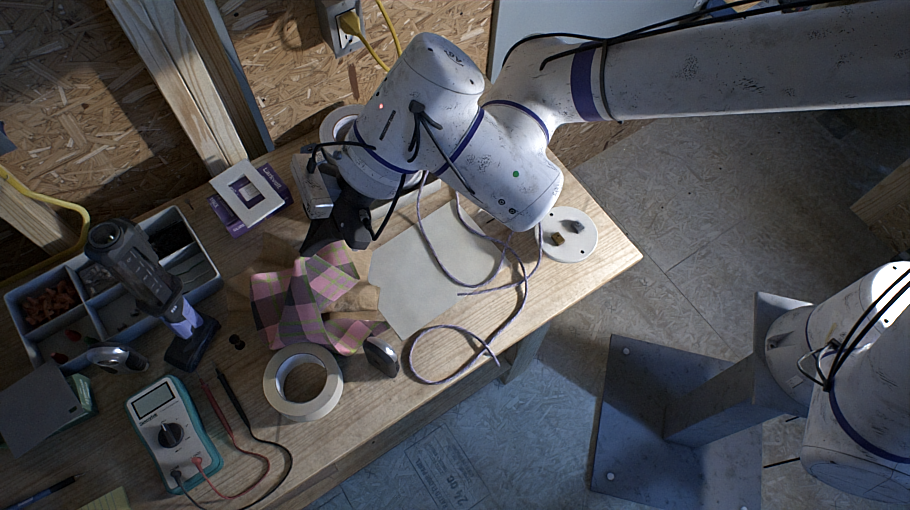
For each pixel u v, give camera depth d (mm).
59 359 974
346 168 749
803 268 2077
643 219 2139
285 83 1071
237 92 1160
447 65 667
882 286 926
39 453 931
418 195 1110
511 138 734
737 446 1798
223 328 1027
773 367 1141
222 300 1048
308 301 916
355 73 1155
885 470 823
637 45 697
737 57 623
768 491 1760
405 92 682
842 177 2244
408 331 1035
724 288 2035
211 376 991
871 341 916
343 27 956
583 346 1930
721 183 2216
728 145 2291
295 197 1142
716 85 644
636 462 1769
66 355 994
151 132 1100
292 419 954
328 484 1523
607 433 1802
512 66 794
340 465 1543
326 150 1133
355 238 783
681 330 1965
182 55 920
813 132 2330
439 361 1015
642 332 1957
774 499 1751
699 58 647
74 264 1036
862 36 557
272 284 1020
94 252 706
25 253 1150
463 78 674
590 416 1836
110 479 919
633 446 1788
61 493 908
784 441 1823
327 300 985
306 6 968
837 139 2321
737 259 2083
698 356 1914
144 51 878
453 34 1232
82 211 1069
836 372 827
